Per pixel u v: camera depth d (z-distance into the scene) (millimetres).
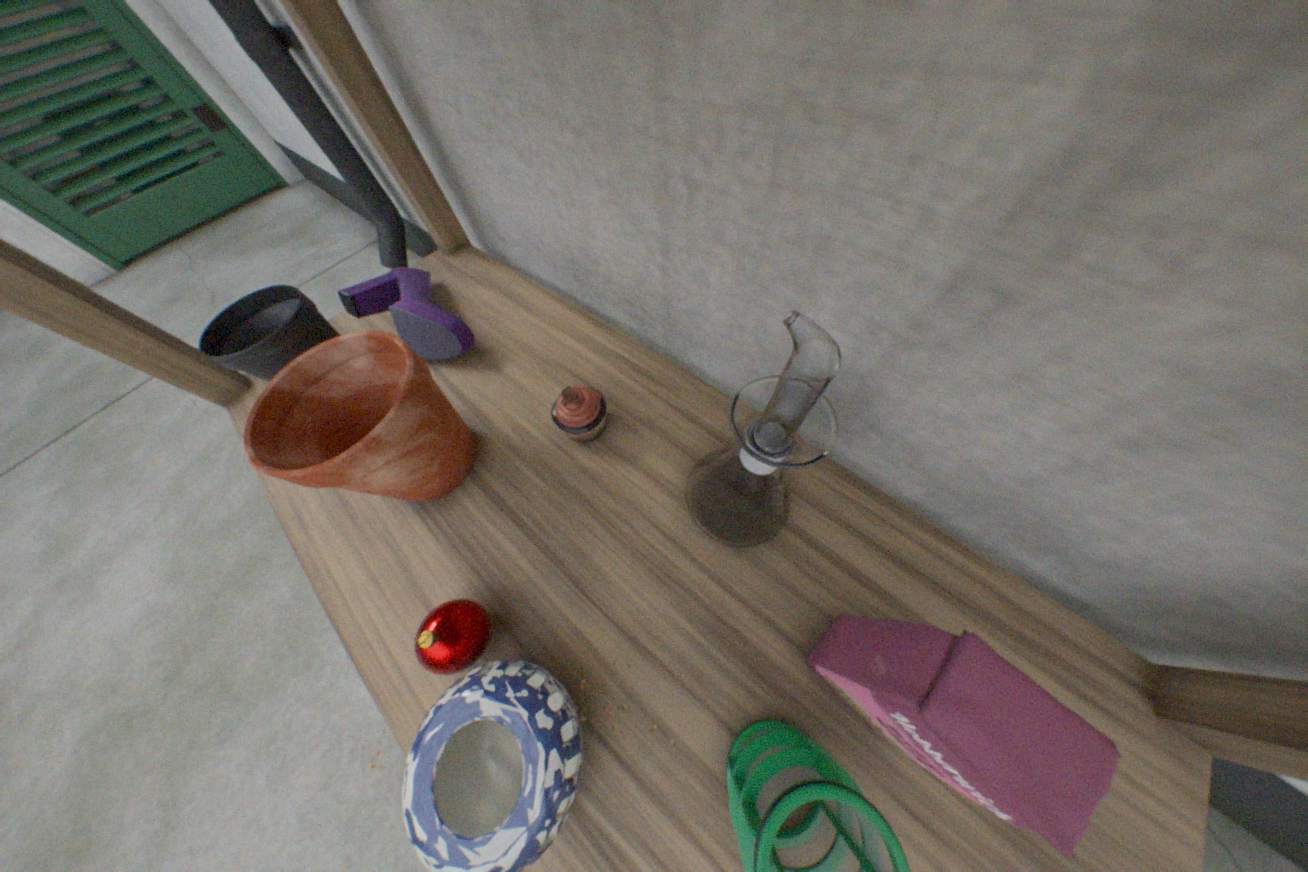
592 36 224
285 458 261
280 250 1154
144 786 440
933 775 229
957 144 152
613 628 291
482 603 306
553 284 565
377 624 301
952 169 159
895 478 353
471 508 352
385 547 337
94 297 325
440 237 553
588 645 286
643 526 333
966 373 227
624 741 252
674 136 242
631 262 387
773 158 211
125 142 1067
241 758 455
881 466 355
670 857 218
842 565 303
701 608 295
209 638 538
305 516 358
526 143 351
